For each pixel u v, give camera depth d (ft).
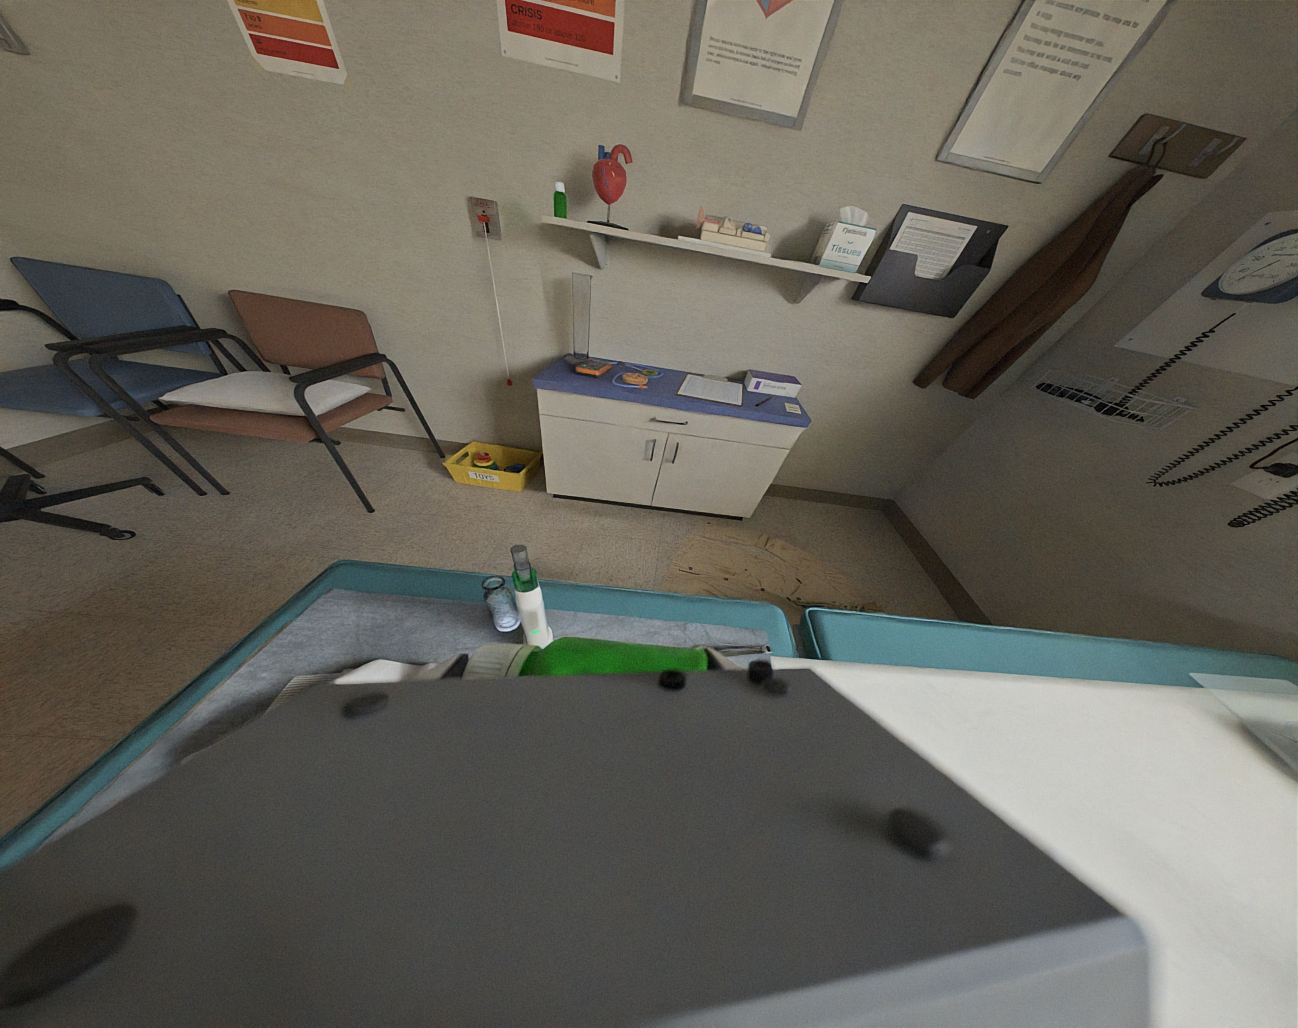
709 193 3.412
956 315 4.148
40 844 0.774
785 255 3.766
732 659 1.378
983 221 3.481
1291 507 2.509
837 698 0.257
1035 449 4.293
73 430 4.668
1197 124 2.969
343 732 0.191
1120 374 3.637
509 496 5.384
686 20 2.671
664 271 3.918
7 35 2.812
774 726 0.218
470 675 0.420
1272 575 2.524
